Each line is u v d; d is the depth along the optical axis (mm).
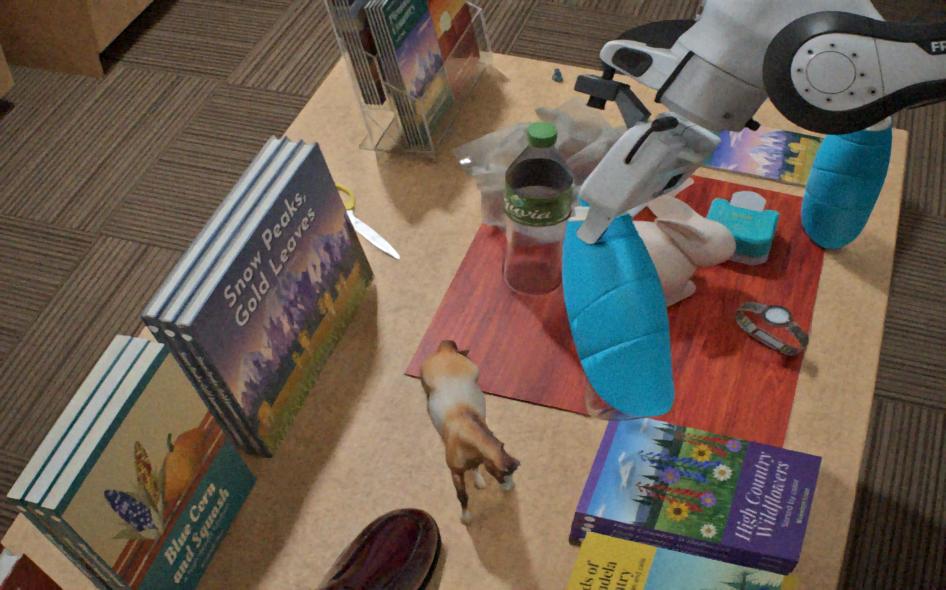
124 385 960
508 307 1312
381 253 1373
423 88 1446
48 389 2208
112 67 2913
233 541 1111
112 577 964
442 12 1467
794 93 817
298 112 2775
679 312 1307
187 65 2911
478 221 1409
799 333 1236
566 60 2916
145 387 970
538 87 1588
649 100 1570
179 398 1017
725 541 1045
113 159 2665
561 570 1091
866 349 1274
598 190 919
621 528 1069
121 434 946
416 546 1066
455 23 1509
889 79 794
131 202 2565
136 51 2959
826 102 809
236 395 1097
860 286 1338
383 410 1219
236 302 1080
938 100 825
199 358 1049
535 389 1235
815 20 810
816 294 1330
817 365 1259
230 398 1094
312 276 1206
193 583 1065
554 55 2931
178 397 1016
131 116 2773
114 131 2735
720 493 1081
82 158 2670
